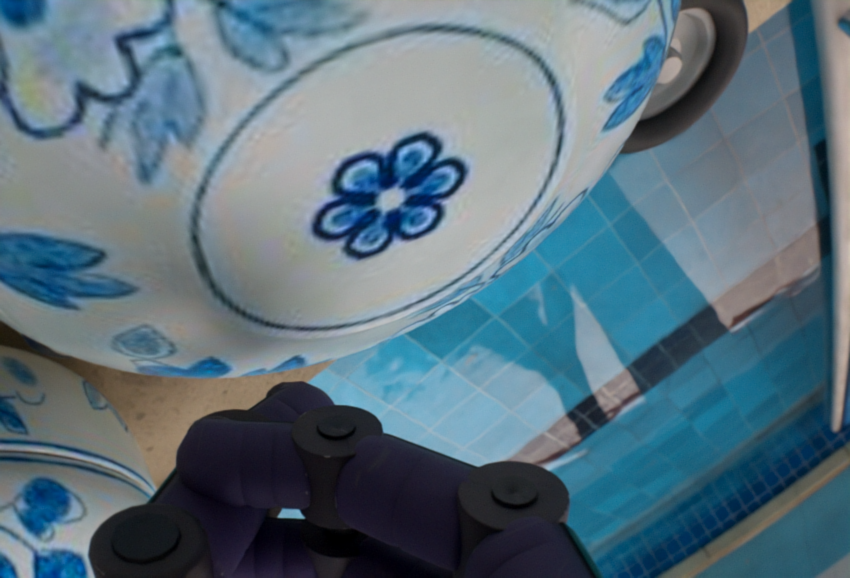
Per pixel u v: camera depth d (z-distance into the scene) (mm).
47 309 99
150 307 98
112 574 71
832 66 516
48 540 162
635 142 211
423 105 88
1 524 153
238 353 116
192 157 79
